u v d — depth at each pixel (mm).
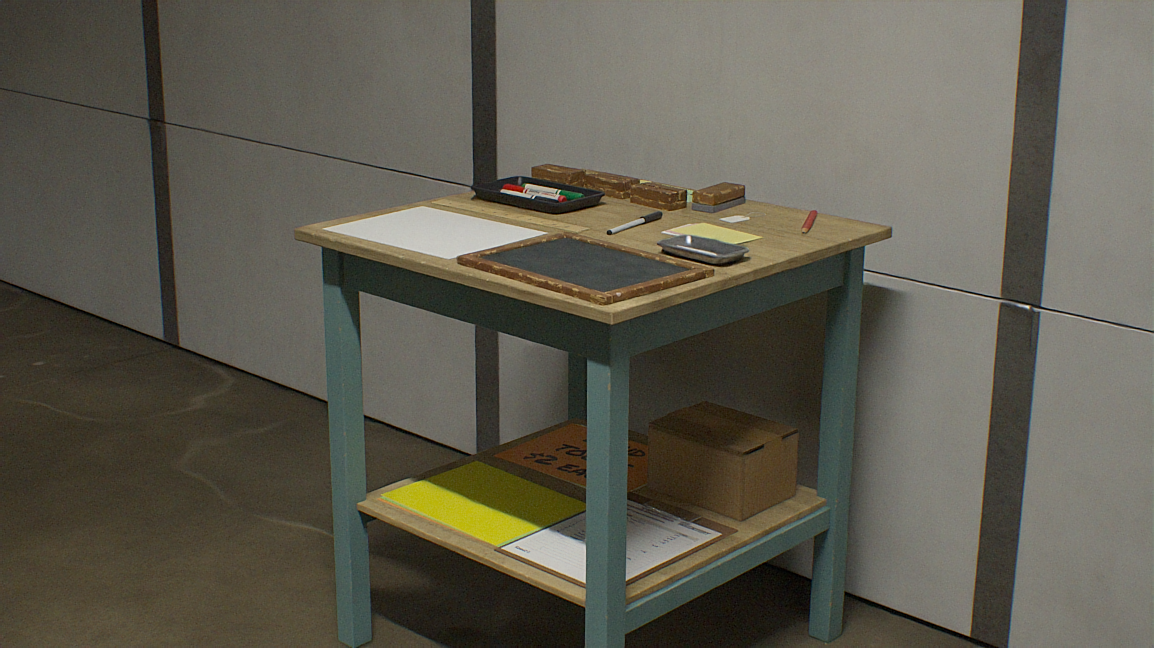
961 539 2698
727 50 2822
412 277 2412
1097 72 2362
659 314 2227
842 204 2724
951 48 2519
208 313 4133
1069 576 2570
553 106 3140
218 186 3984
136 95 4157
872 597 2852
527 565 2424
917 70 2570
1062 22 2380
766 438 2602
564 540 2500
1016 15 2431
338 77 3574
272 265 3895
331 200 3683
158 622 2792
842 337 2581
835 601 2723
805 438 2883
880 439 2771
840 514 2676
